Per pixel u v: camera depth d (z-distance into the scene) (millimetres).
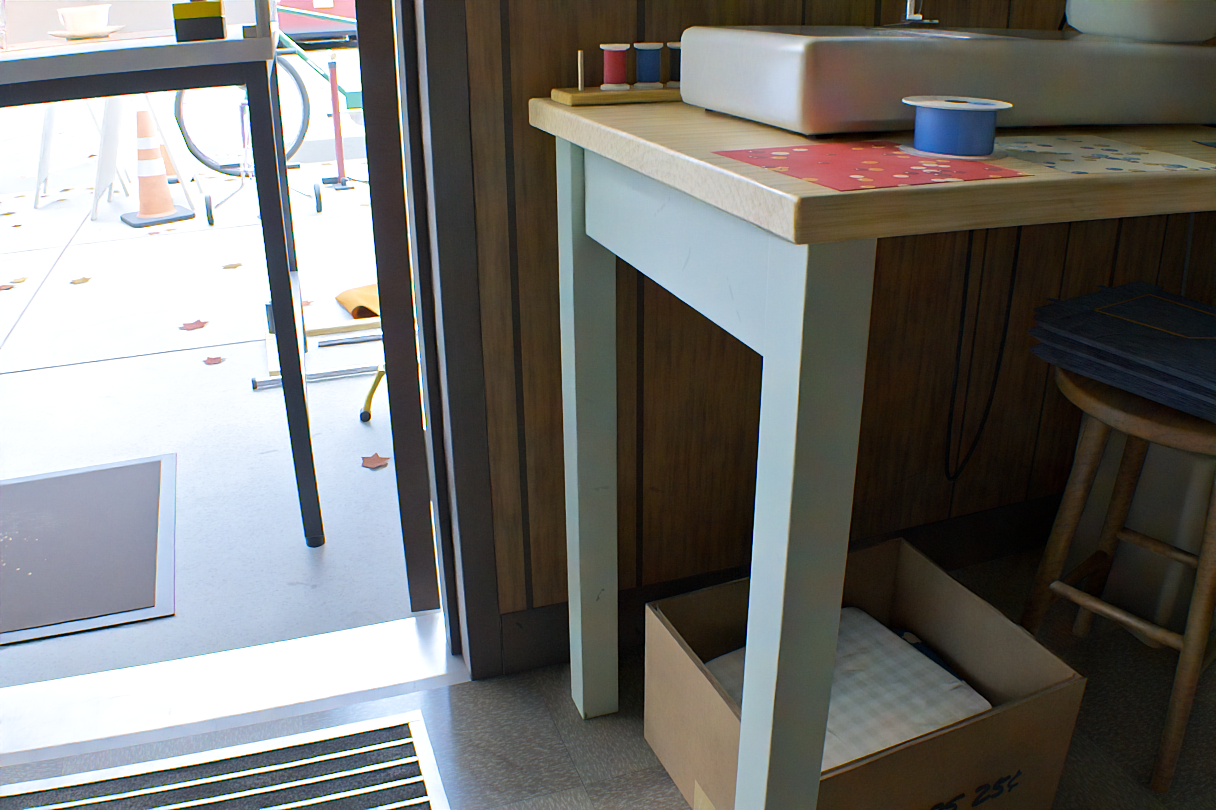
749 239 670
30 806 1069
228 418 2123
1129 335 1037
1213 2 851
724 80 811
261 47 1321
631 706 1264
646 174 736
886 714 1031
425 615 1453
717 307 733
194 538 1653
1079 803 1076
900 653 1128
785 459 634
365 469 1894
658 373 1236
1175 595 1299
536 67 1050
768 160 642
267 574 1552
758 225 582
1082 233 1389
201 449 1979
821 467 633
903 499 1452
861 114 720
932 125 658
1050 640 1367
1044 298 1407
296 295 2220
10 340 2633
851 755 977
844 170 608
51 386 2307
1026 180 586
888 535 1465
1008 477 1512
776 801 738
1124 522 1270
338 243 3563
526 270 1130
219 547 1627
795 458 623
